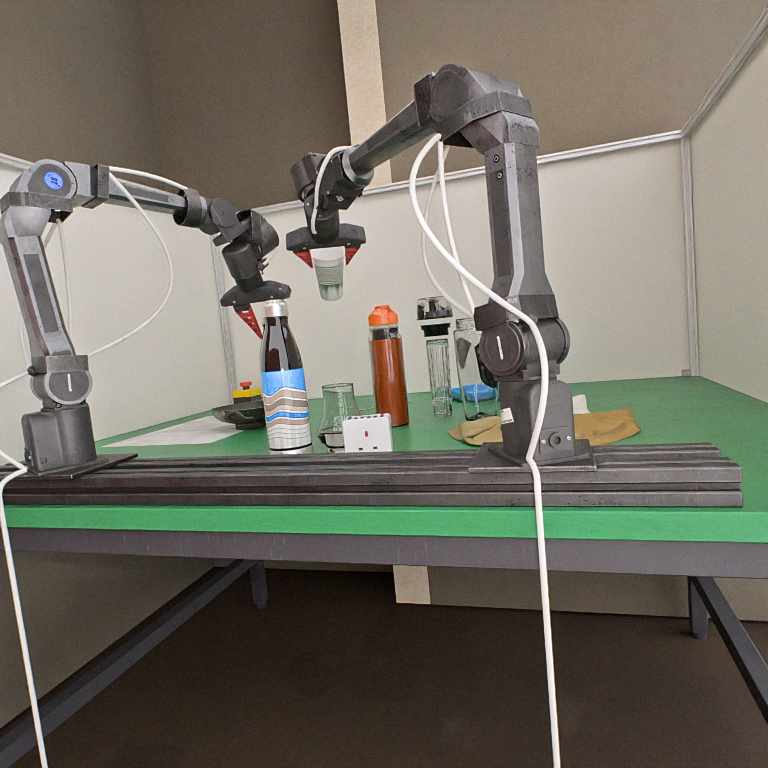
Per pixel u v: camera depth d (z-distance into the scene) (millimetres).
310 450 886
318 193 861
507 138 560
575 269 1565
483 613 1794
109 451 1188
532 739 1236
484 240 1629
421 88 626
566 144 1574
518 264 575
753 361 1074
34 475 766
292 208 1789
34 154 1644
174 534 716
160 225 1640
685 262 1475
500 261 589
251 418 1257
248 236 1018
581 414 963
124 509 723
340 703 1420
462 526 588
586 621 1689
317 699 1445
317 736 1310
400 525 609
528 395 560
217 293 1896
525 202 575
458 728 1292
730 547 522
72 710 1196
